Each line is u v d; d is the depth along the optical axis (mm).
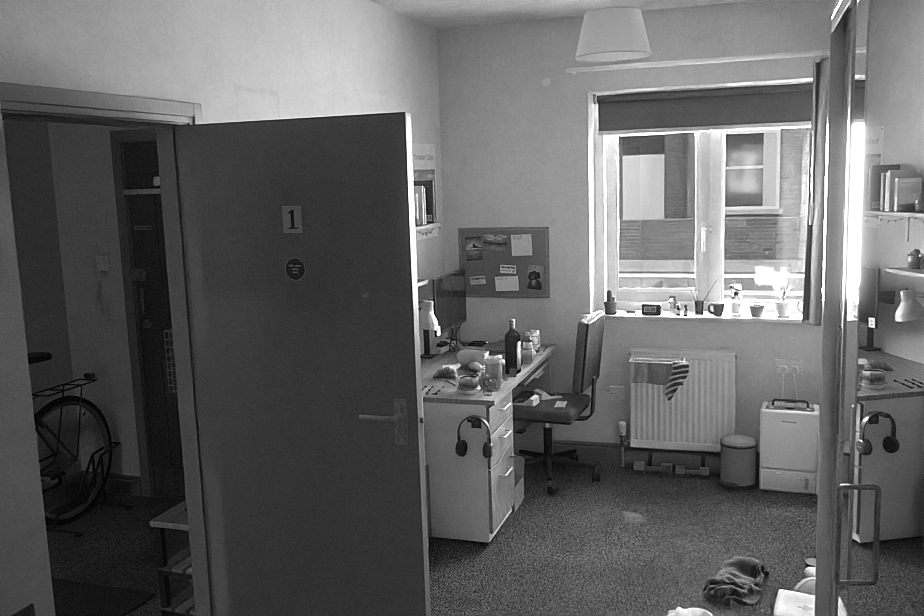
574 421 5557
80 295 5118
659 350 5232
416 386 2881
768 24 4868
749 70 4934
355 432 2980
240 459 3151
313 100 3959
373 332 2902
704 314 5265
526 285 5509
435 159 5467
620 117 5292
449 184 5579
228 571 3243
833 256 2864
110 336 5096
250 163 2958
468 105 5464
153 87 2910
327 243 2908
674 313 5337
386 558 3014
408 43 5022
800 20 4816
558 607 3696
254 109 3496
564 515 4681
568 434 5582
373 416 2877
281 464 3097
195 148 3019
